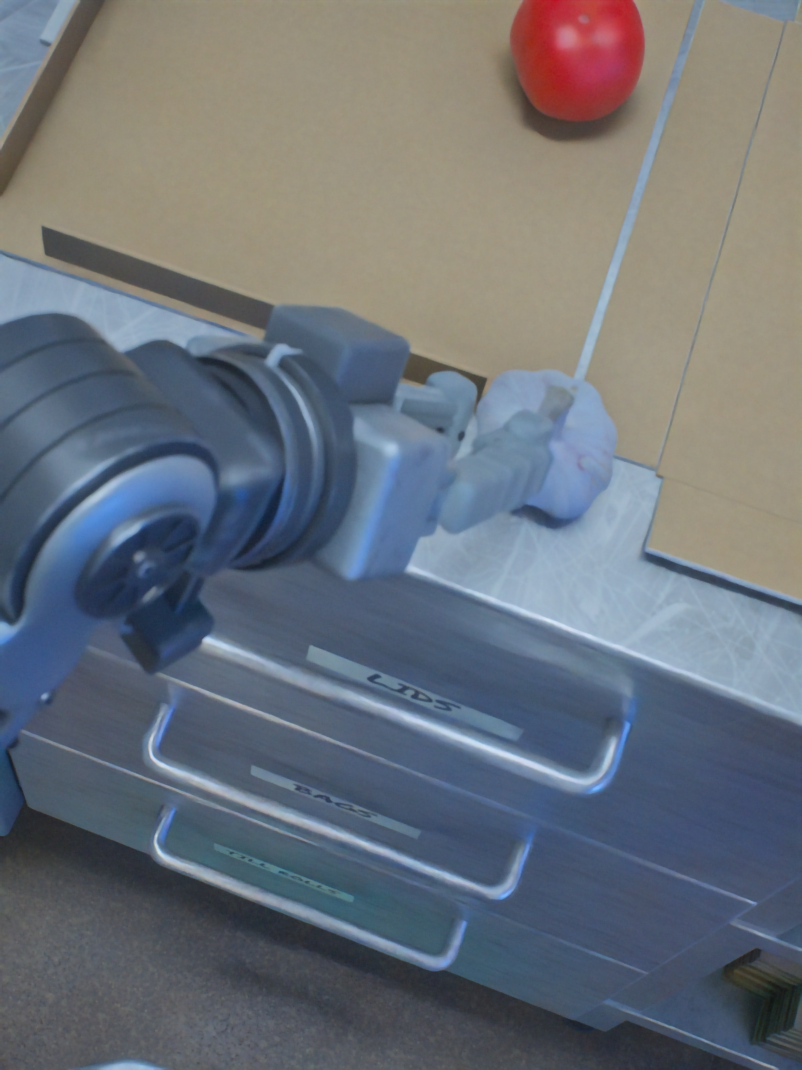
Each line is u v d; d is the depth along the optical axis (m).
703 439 0.701
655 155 0.759
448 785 0.922
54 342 0.426
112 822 1.294
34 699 0.453
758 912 1.004
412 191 0.734
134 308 0.698
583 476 0.651
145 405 0.423
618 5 0.716
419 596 0.678
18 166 0.716
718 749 0.735
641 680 0.673
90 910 1.476
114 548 0.411
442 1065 1.457
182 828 1.228
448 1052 1.462
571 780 0.730
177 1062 1.433
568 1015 1.324
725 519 0.683
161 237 0.710
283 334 0.507
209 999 1.457
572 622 0.663
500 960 1.240
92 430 0.409
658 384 0.709
